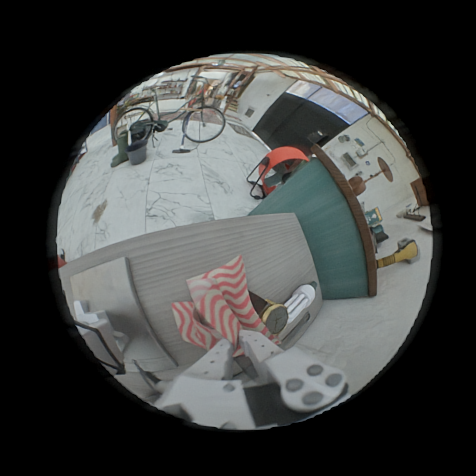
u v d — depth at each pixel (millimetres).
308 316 197
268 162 814
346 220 191
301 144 1617
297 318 179
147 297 83
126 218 511
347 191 161
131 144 392
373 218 221
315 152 187
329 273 254
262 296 158
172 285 105
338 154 1076
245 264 162
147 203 638
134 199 572
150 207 648
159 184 727
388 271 122
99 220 326
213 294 83
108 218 396
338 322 147
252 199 1227
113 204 435
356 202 149
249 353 51
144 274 90
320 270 280
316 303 226
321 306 237
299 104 926
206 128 1421
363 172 819
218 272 137
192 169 951
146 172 666
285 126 1648
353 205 158
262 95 1334
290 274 203
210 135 1362
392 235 211
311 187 249
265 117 1892
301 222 310
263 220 210
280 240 217
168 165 814
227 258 151
